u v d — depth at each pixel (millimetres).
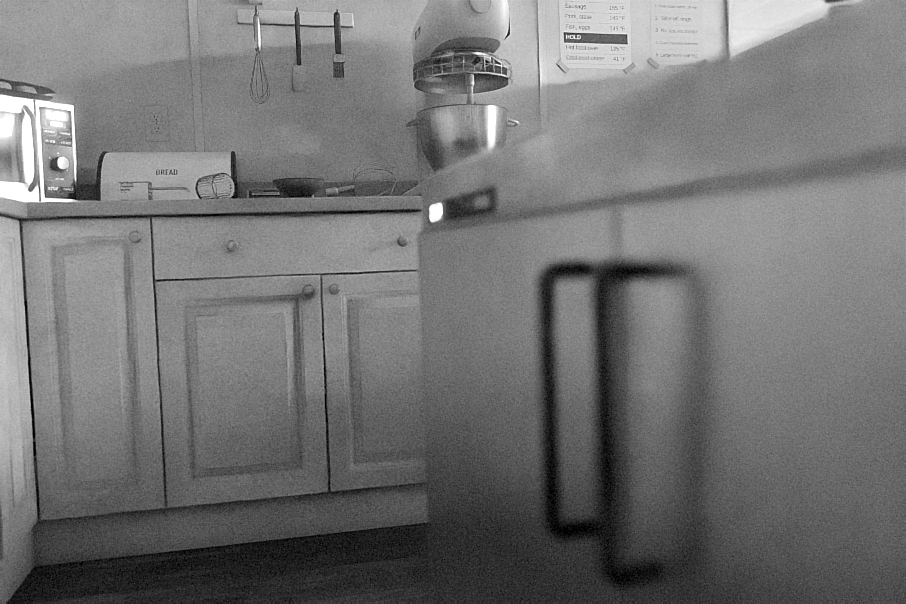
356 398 2166
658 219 610
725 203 530
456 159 2341
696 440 575
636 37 2961
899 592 408
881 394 413
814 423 460
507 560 973
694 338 571
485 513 1046
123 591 1837
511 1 2843
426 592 1776
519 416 911
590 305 726
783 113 487
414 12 2764
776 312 487
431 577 1338
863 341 422
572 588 794
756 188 499
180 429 2056
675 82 595
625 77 2958
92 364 2000
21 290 1934
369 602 1734
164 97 2586
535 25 2868
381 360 2171
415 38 2474
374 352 2166
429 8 2293
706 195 549
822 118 456
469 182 1074
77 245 1990
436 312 1230
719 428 548
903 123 404
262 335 2095
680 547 602
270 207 2063
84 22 2521
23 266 1952
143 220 2014
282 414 2116
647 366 635
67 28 2510
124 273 2017
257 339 2092
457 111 2303
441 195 1206
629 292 657
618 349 686
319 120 2704
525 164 882
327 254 2125
